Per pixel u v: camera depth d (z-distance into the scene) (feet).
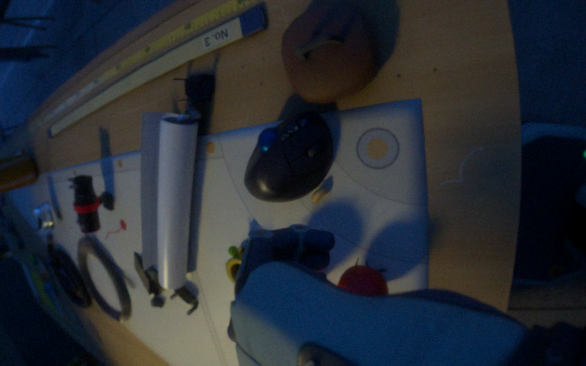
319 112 0.977
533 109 2.467
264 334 0.238
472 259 0.849
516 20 2.310
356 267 0.943
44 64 7.384
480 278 0.849
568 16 2.015
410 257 0.952
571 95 2.222
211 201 1.346
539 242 2.108
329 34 0.696
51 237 2.868
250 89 1.083
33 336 8.261
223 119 1.184
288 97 1.017
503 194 0.759
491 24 0.656
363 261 1.045
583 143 1.752
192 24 1.131
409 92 0.821
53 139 2.171
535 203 2.066
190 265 1.575
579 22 1.971
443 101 0.781
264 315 0.240
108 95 1.528
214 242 1.416
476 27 0.679
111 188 1.802
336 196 1.029
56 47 6.728
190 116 1.153
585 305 2.517
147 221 1.450
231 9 1.026
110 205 1.819
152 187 1.398
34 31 7.434
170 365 2.188
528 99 2.469
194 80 1.195
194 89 1.208
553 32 2.149
